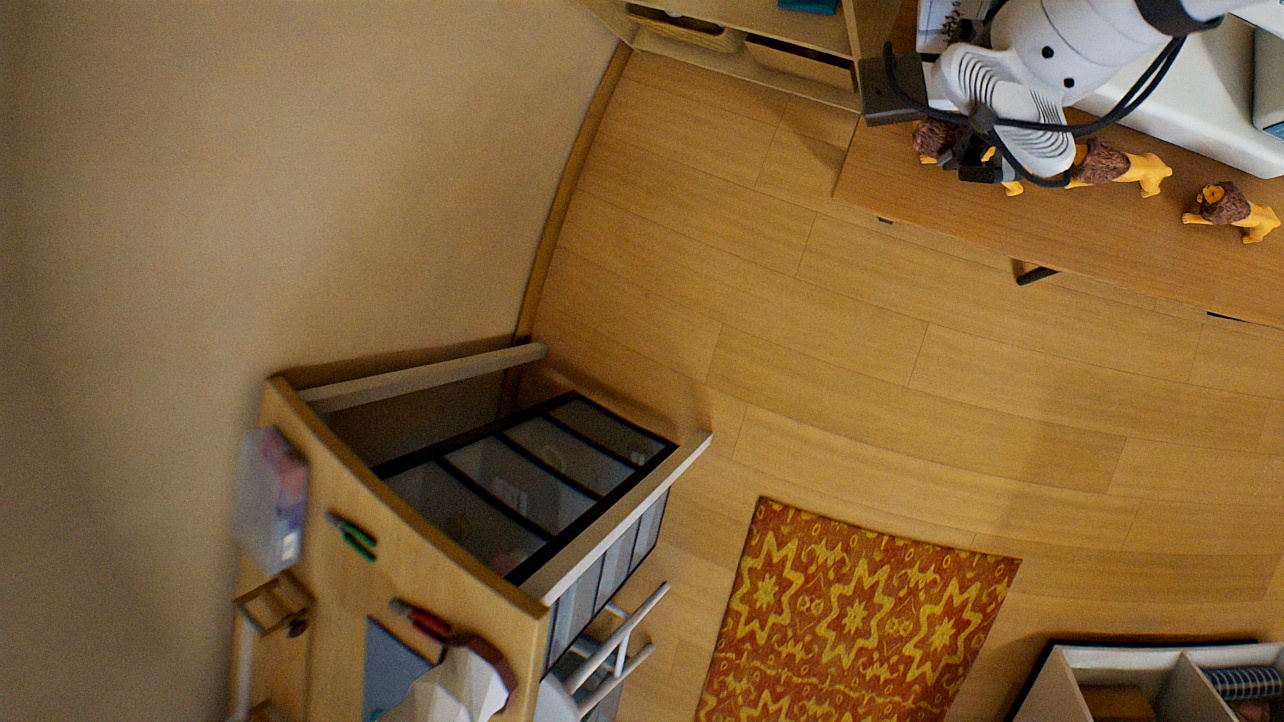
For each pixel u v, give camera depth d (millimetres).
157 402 217
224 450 289
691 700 828
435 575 317
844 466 1047
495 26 772
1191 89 417
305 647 246
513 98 886
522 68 888
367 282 564
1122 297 1151
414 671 270
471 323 862
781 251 1171
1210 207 396
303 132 413
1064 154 224
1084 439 1064
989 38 257
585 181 1201
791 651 894
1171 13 158
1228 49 428
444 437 768
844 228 1187
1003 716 836
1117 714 676
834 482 1036
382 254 596
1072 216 462
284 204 395
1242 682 702
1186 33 172
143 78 201
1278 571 927
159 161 227
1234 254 453
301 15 372
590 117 1183
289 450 327
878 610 938
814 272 1161
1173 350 1116
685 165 1216
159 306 229
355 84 490
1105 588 950
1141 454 1050
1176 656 798
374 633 277
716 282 1149
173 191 244
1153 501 1014
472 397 872
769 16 836
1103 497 1023
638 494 682
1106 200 466
